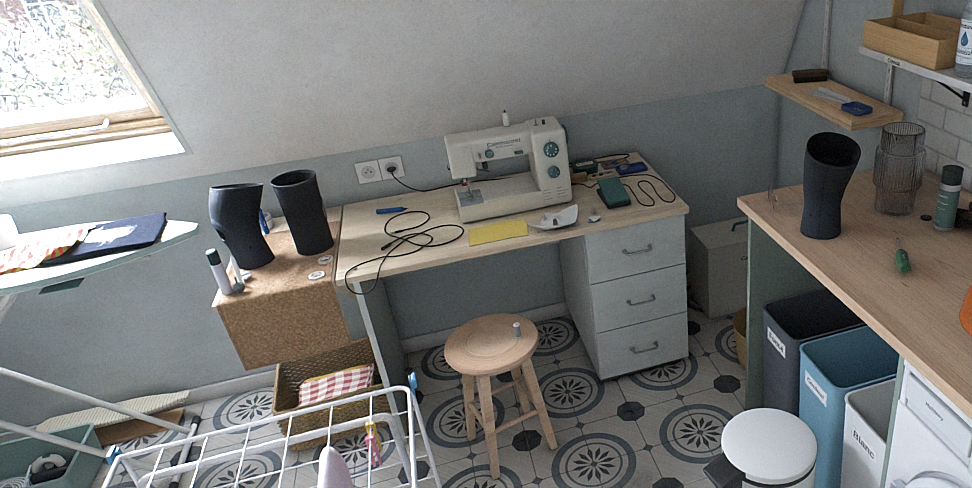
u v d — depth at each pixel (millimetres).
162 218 2248
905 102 2282
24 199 2319
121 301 2571
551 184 2476
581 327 2888
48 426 2599
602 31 2535
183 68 2140
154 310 2623
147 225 2204
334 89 2368
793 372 2213
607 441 2497
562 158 2446
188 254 2573
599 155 2929
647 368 2831
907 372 1516
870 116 2255
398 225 2468
